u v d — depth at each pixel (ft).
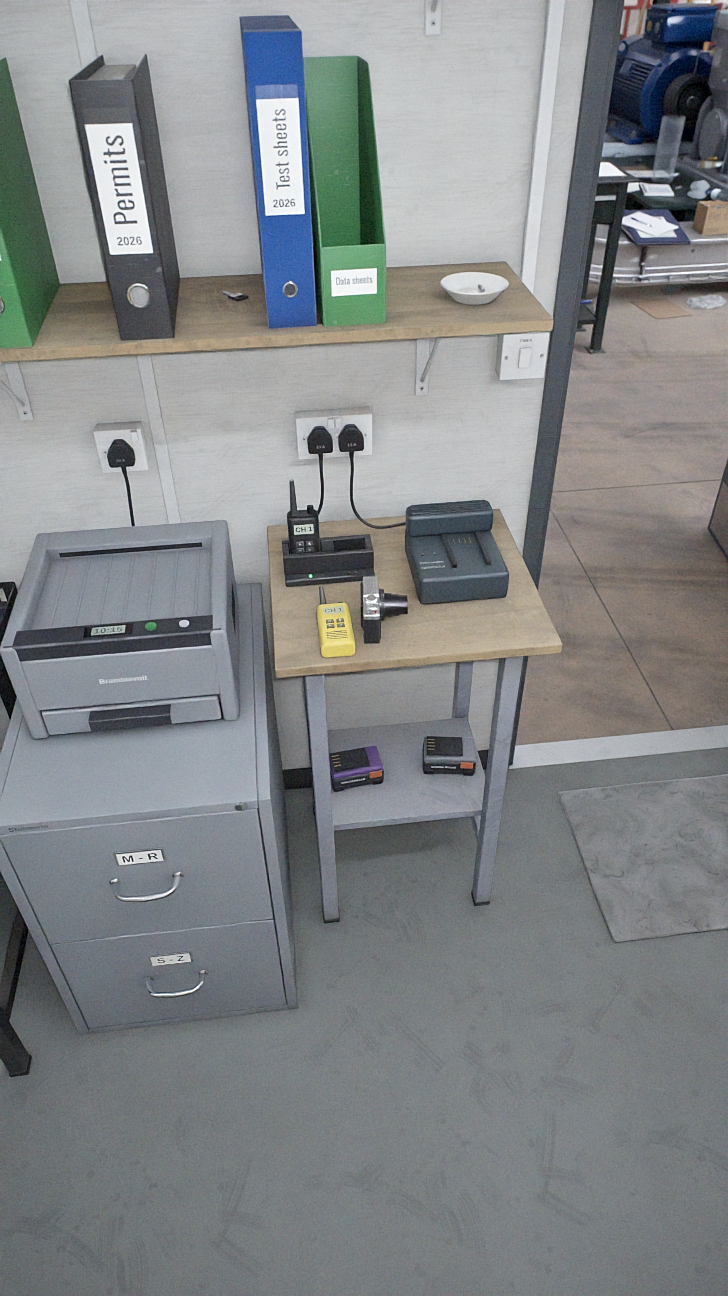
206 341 4.095
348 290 4.091
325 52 4.236
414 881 6.938
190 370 5.171
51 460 5.436
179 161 4.461
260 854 4.938
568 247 4.934
